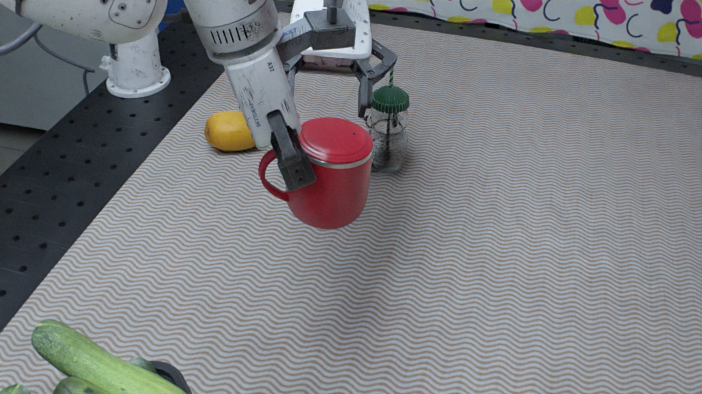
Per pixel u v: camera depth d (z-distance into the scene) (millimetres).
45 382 761
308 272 922
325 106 1262
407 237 981
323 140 739
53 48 2282
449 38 1506
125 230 980
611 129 1223
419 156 1140
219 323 846
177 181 1076
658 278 917
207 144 1159
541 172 1112
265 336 832
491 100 1293
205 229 986
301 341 827
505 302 882
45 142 1161
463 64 1407
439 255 952
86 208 1020
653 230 999
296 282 906
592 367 796
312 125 760
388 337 834
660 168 1129
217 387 769
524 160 1138
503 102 1288
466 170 1112
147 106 1258
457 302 882
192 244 960
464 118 1239
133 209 1019
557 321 856
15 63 2368
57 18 500
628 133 1214
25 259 927
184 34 1508
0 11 2247
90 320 842
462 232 991
